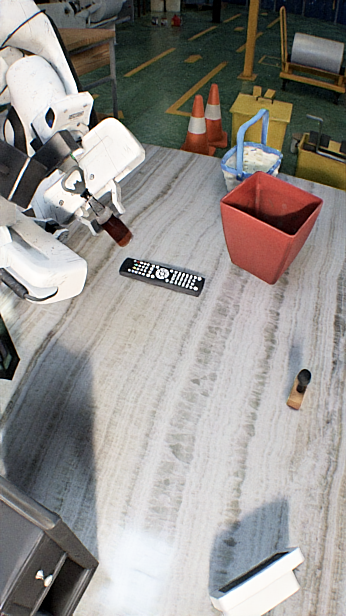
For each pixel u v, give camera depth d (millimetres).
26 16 548
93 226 571
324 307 870
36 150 489
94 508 583
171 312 852
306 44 3781
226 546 549
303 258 980
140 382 738
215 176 1234
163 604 493
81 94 508
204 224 1060
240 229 844
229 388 732
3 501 383
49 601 470
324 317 850
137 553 540
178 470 629
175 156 1321
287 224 948
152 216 1081
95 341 798
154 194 1156
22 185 357
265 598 477
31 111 543
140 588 507
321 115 3717
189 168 1265
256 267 897
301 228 779
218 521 574
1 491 373
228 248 919
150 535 559
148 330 819
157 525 569
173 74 4435
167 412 698
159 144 3068
